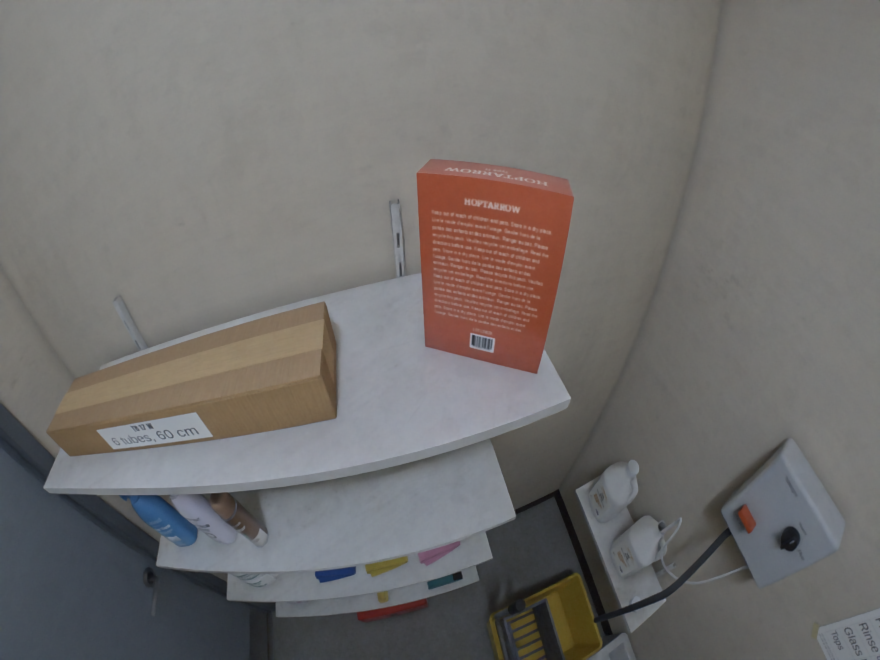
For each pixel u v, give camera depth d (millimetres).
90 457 273
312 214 463
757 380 446
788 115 251
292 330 361
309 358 329
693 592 603
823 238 235
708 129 479
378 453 328
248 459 316
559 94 433
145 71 230
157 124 282
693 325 673
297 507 636
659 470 849
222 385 303
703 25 339
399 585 821
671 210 647
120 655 337
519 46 376
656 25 351
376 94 384
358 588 810
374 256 539
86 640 258
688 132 508
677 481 752
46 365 332
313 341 346
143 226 353
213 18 239
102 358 440
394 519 627
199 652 657
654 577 790
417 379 397
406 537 599
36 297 283
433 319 400
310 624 1277
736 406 517
